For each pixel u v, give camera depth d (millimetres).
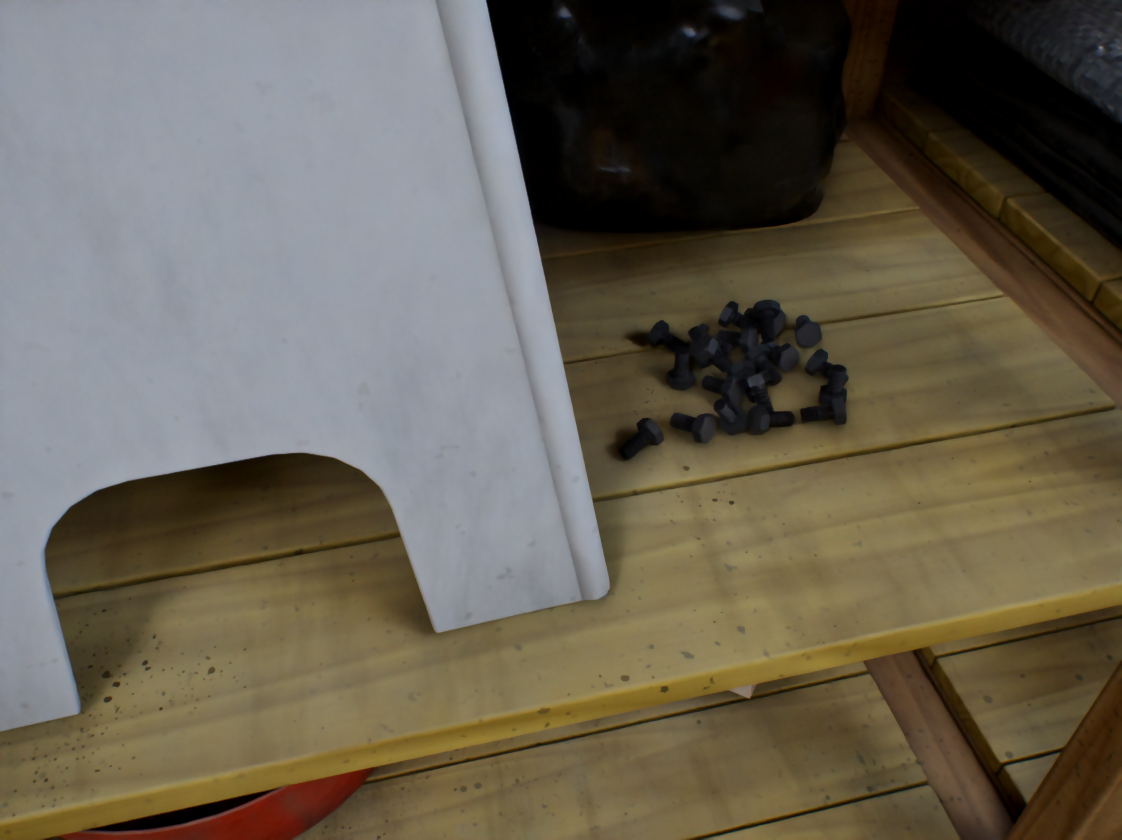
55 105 249
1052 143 625
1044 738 763
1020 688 796
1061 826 594
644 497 441
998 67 688
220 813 606
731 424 467
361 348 307
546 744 761
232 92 258
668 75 534
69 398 291
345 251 289
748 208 591
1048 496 441
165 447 308
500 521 360
